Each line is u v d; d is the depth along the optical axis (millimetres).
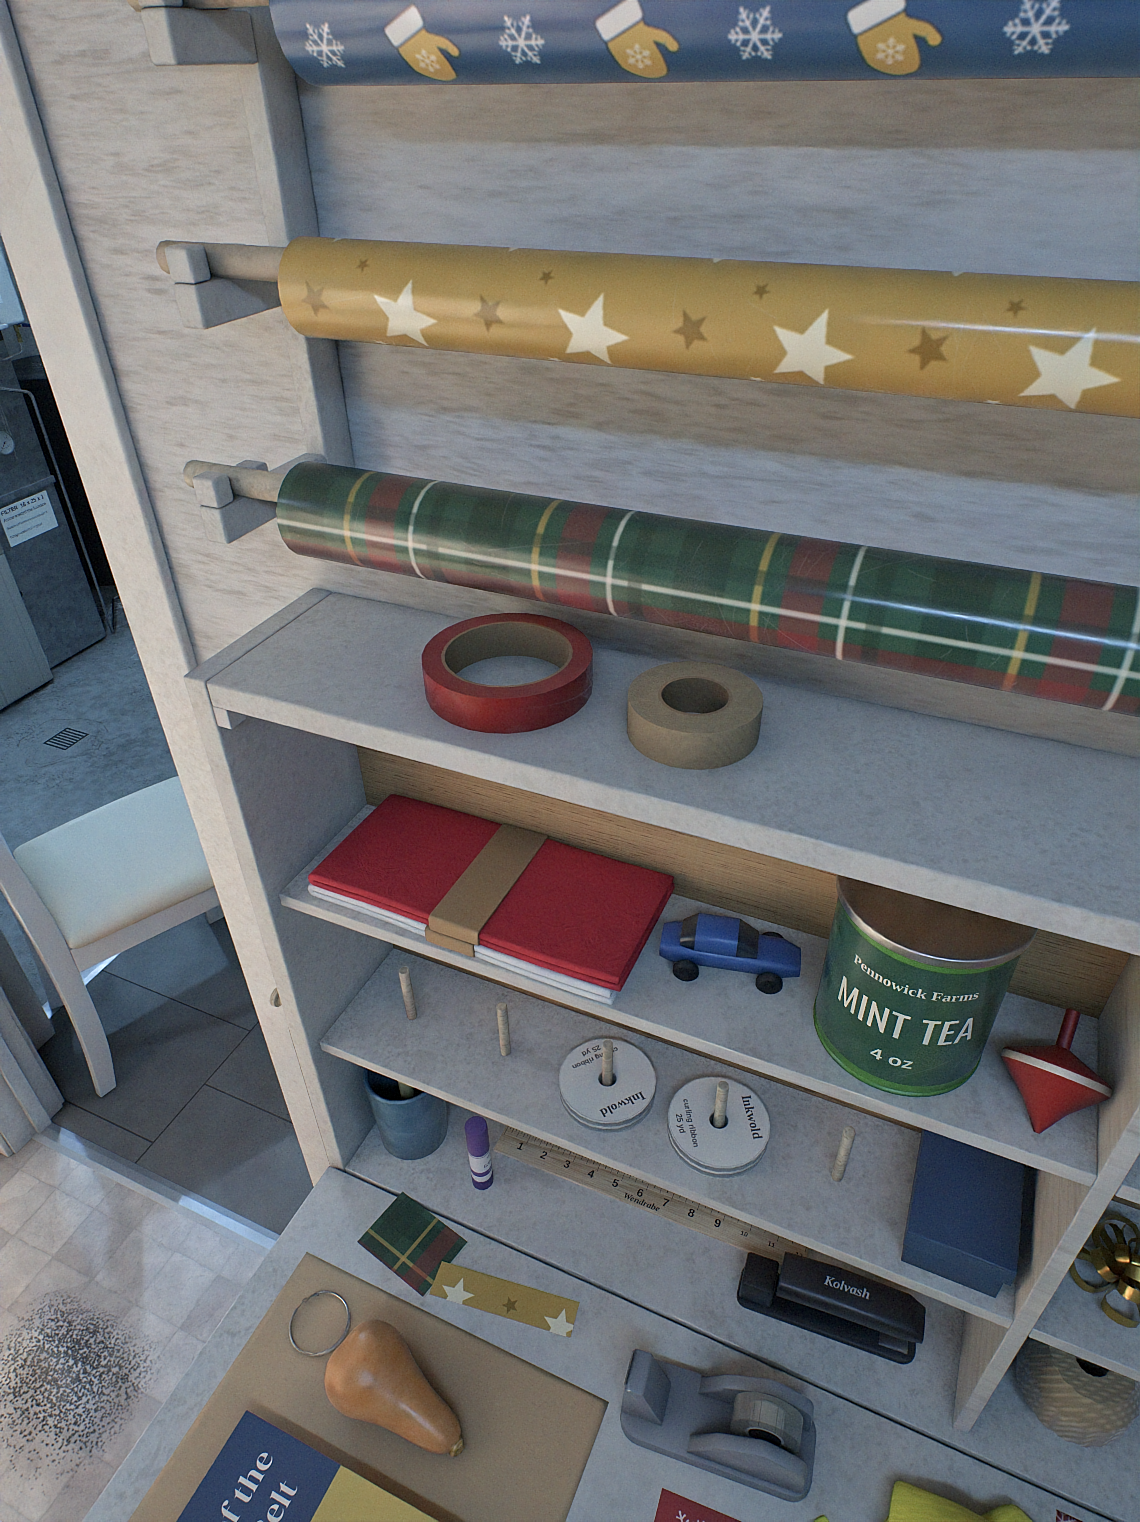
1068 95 384
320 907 715
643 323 398
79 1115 2007
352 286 444
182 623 788
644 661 612
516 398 558
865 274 367
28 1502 1465
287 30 407
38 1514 1453
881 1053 563
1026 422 455
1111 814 482
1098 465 453
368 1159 944
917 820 481
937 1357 792
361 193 528
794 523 530
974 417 463
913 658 407
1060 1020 621
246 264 477
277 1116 1997
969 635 391
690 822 497
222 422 659
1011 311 346
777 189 444
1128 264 406
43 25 551
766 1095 784
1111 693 380
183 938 2410
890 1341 794
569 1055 799
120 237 609
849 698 574
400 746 558
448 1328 816
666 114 446
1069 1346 631
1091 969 603
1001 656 389
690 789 504
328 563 691
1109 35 306
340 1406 733
